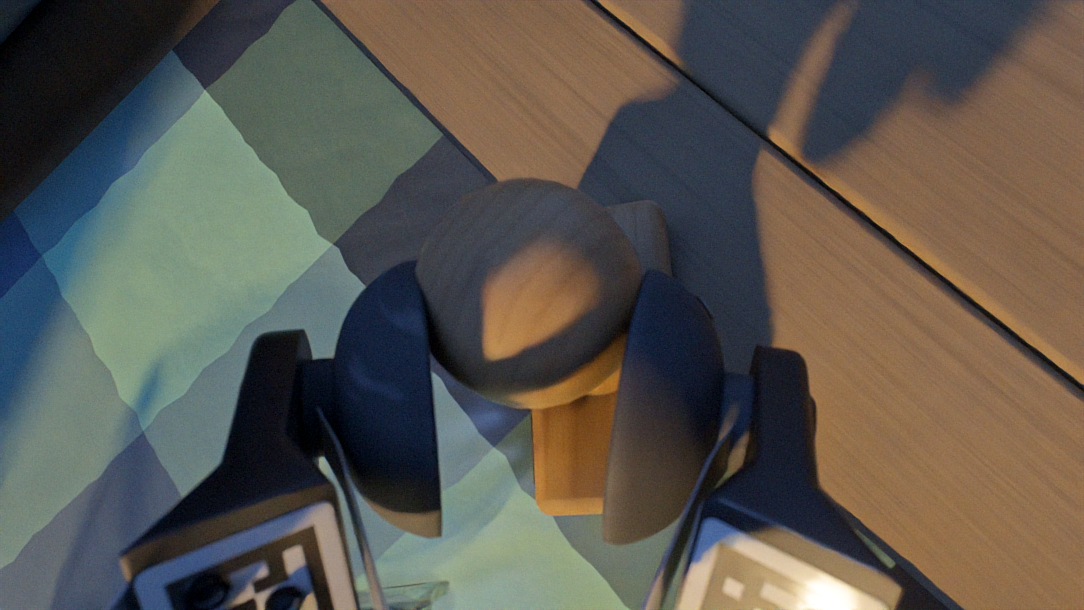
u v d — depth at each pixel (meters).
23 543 0.193
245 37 0.213
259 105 0.206
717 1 0.173
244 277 0.193
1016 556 0.130
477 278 0.086
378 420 0.087
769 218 0.157
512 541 0.155
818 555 0.068
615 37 0.178
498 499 0.158
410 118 0.189
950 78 0.153
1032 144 0.145
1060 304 0.137
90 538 0.187
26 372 0.207
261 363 0.091
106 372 0.199
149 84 0.220
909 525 0.136
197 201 0.204
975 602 0.130
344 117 0.196
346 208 0.189
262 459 0.075
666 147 0.168
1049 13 0.150
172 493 0.183
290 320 0.185
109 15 0.234
